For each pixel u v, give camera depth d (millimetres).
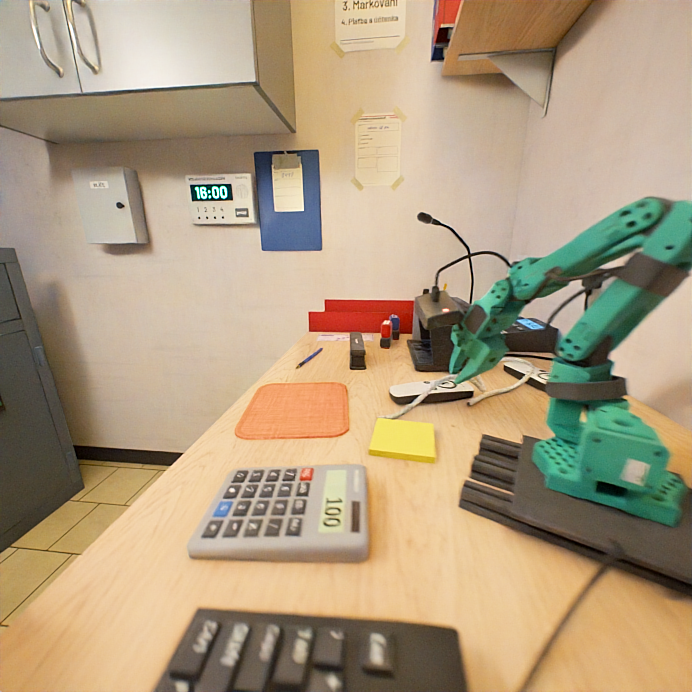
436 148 1042
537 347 761
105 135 1085
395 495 321
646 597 226
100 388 1463
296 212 1142
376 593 229
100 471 1510
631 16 569
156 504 311
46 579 1012
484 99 990
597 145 652
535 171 930
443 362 632
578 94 725
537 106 929
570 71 760
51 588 234
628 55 573
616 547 220
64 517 1249
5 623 893
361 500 288
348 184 1102
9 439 1114
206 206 1143
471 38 789
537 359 717
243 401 524
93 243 1204
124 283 1301
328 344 841
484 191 1061
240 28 721
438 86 993
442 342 621
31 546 1126
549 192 844
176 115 929
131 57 762
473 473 340
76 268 1306
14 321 1119
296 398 525
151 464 1556
